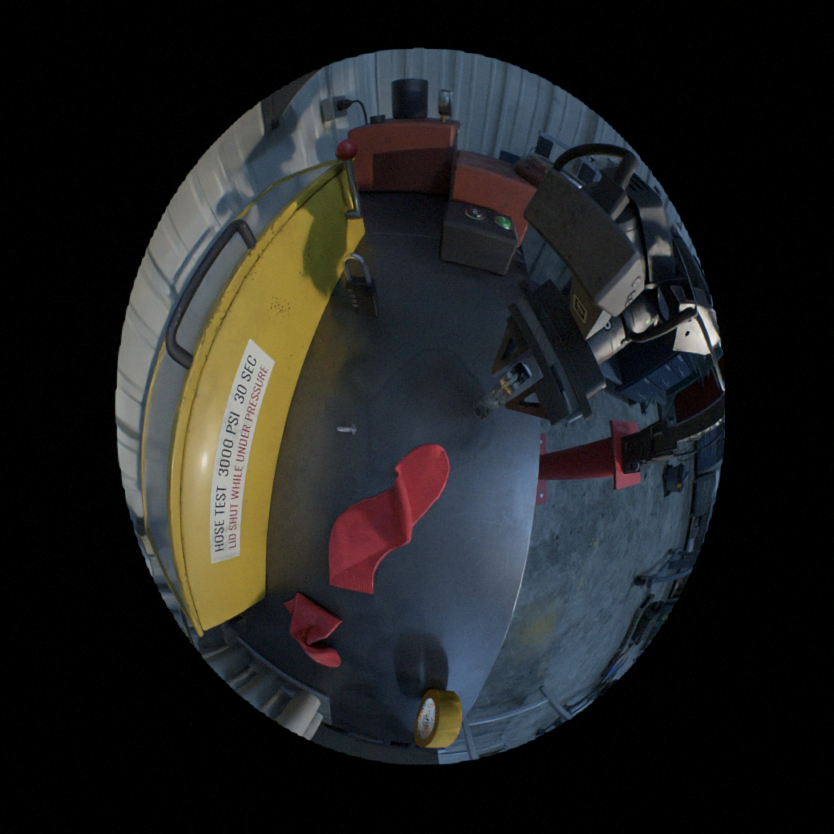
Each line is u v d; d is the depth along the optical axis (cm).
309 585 18.4
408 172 34.6
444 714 7.8
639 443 30.8
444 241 27.9
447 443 23.7
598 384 10.0
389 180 37.0
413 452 23.1
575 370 10.8
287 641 14.8
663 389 76.7
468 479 22.7
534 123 31.9
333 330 27.8
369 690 13.3
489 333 27.9
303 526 20.6
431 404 25.0
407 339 27.3
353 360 26.4
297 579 18.5
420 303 29.1
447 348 27.0
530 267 122.0
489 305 29.4
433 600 18.7
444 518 21.5
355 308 27.3
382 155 30.2
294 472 22.3
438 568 19.9
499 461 23.2
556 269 113.1
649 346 73.9
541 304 12.1
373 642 16.6
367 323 28.0
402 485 20.4
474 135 52.4
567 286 121.5
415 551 20.4
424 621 17.8
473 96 29.0
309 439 23.5
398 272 31.0
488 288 30.4
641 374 83.9
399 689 13.7
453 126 21.7
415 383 25.6
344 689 12.8
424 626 17.6
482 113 38.2
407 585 19.2
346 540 20.3
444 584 19.3
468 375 26.1
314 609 16.5
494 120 40.2
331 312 28.7
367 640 16.6
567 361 11.2
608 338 9.5
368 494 22.0
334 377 25.8
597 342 10.1
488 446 23.7
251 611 15.4
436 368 26.2
